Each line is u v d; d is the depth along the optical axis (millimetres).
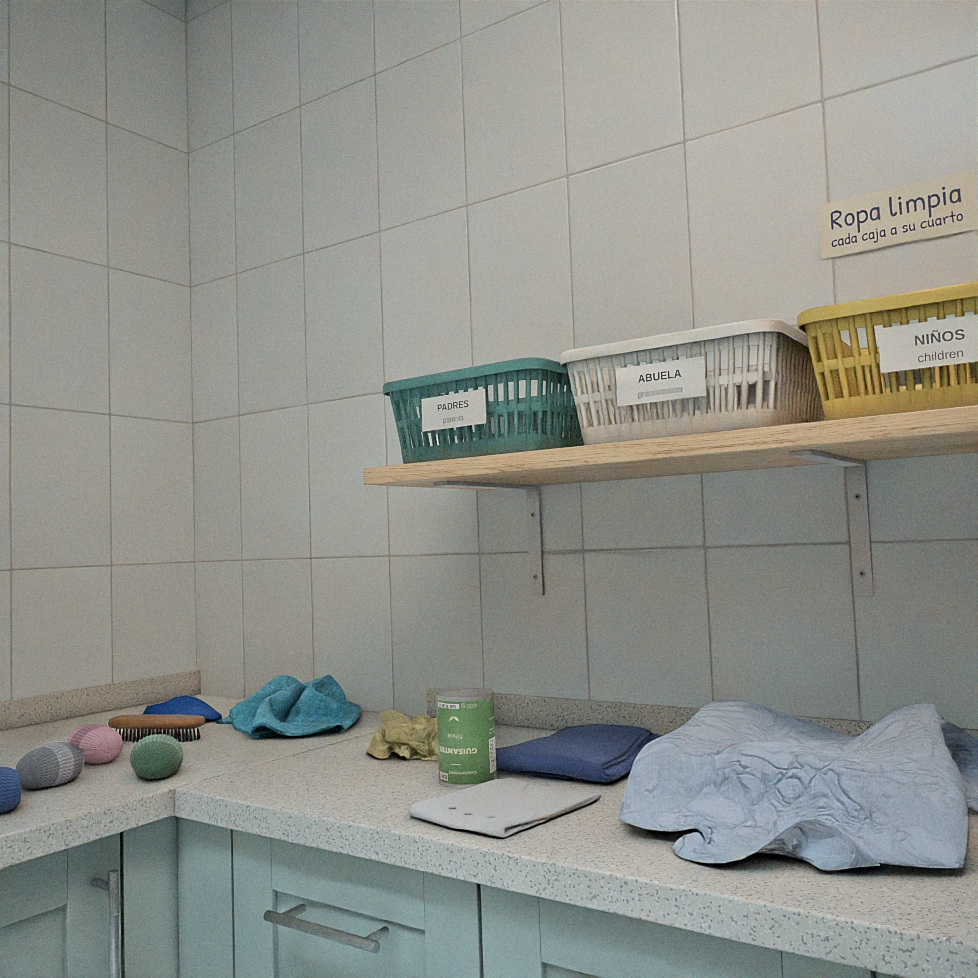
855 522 1216
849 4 1249
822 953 722
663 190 1397
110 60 1912
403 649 1659
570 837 931
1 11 1729
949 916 710
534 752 1173
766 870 821
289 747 1405
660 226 1397
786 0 1298
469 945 950
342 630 1746
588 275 1466
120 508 1862
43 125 1782
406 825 991
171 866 1217
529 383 1188
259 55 1933
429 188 1658
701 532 1345
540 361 1180
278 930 1122
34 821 1057
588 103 1476
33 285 1744
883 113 1219
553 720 1459
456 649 1592
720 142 1347
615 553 1424
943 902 737
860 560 1210
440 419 1263
